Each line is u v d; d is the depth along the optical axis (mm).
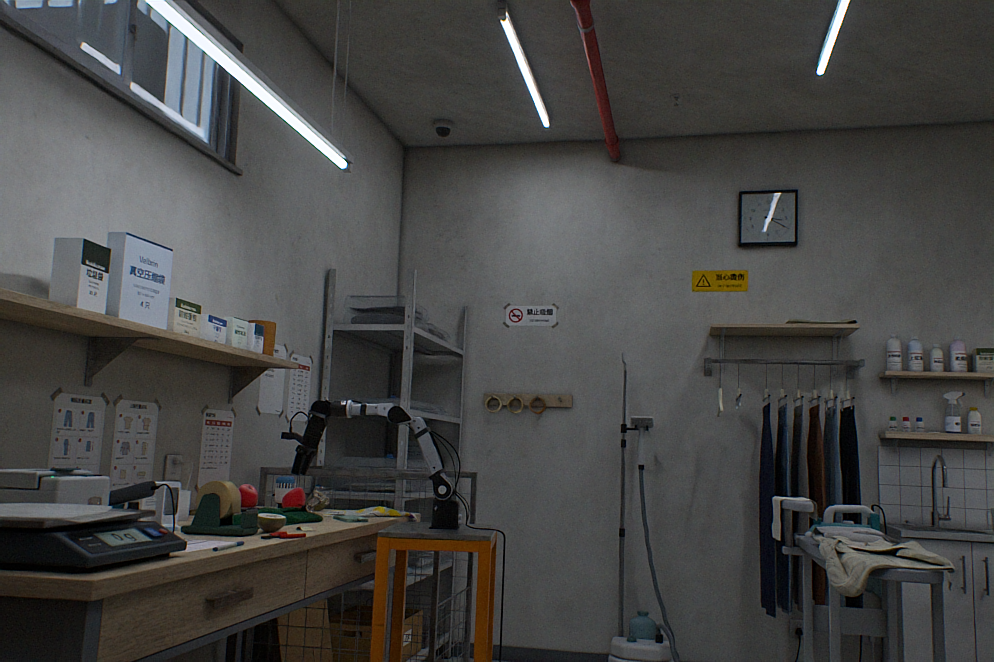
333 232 4215
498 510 4858
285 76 3713
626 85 4275
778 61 3980
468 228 5104
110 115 2609
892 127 4688
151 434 2819
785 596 4103
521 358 4941
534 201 5042
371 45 3963
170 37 3023
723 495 4624
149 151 2794
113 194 2624
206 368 3129
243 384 3289
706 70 4089
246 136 3392
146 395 2791
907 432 4362
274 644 3335
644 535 4528
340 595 4374
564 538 4765
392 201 5045
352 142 4444
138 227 2742
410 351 3997
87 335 2498
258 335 3146
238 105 3340
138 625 1620
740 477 4618
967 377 4373
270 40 3581
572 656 4670
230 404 3294
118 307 2391
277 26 3641
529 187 5059
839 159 4722
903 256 4594
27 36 2272
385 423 4972
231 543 1955
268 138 3567
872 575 2477
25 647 1498
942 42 3768
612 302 4874
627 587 4666
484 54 4003
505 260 5033
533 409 4889
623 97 4416
